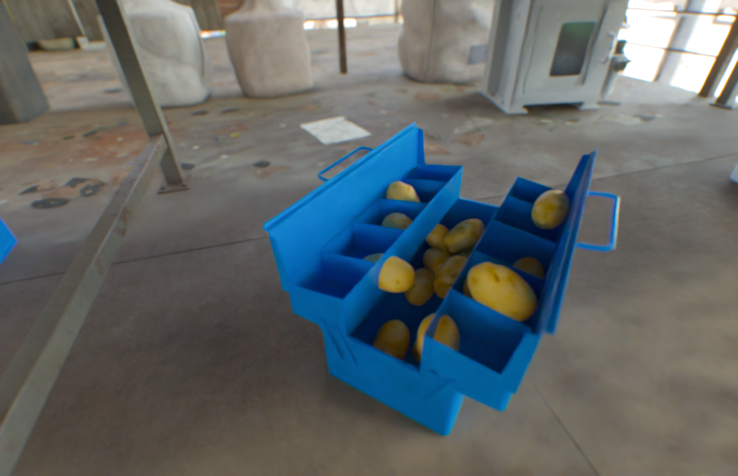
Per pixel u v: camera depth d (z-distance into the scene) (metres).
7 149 1.555
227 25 1.880
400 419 0.534
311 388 0.581
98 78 2.777
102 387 0.597
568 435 0.506
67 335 0.497
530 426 0.519
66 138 1.637
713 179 1.092
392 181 0.752
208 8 2.145
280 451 0.504
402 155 0.761
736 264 0.780
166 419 0.549
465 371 0.412
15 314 0.743
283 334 0.673
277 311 0.721
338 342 0.520
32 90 1.942
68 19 2.013
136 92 1.027
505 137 1.440
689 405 0.534
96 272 0.597
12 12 1.940
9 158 1.466
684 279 0.749
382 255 0.569
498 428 0.518
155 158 0.994
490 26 2.025
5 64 1.762
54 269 0.860
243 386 0.589
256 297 0.756
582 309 0.694
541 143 1.375
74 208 1.102
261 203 1.081
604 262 0.803
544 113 1.664
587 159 0.651
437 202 0.697
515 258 0.622
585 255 0.825
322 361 0.622
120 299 0.767
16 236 0.986
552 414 0.531
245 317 0.711
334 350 0.538
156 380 0.604
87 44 4.250
